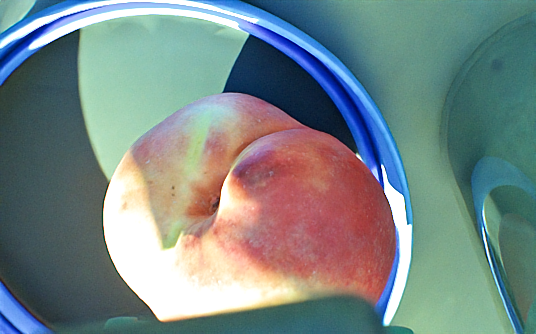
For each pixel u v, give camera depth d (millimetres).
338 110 354
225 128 301
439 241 382
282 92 351
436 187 371
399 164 329
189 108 314
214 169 300
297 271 278
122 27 340
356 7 340
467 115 358
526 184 371
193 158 302
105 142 357
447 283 390
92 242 375
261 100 319
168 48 343
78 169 361
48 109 352
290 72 348
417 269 387
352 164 294
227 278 279
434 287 391
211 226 284
